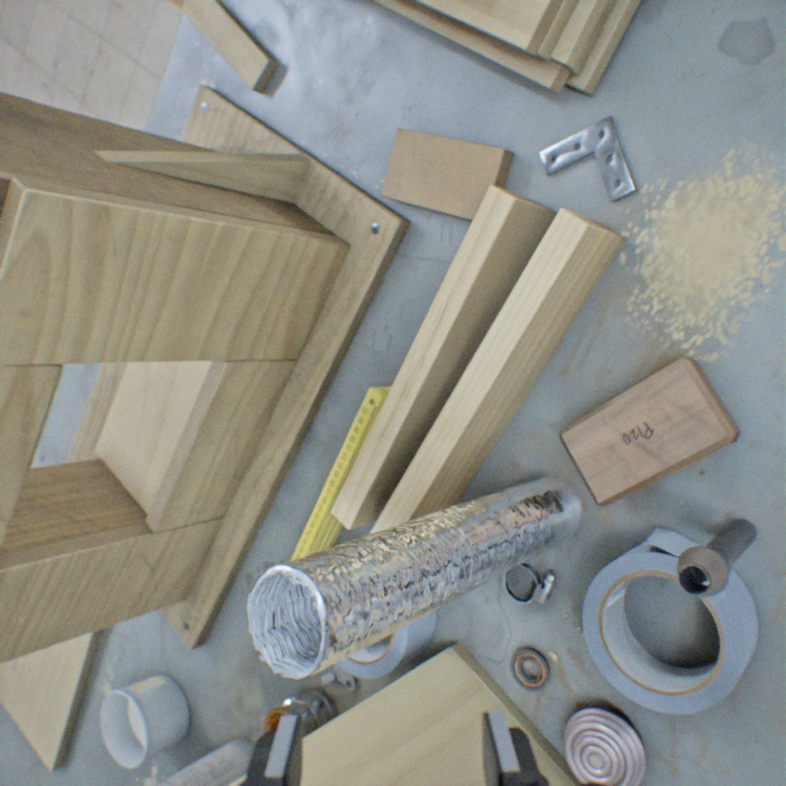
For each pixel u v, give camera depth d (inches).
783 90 19.41
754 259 19.99
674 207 21.10
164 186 22.43
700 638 21.30
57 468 33.48
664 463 20.54
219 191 24.83
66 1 91.70
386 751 20.54
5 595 24.69
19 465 21.88
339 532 28.84
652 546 21.01
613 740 21.79
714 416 19.73
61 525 30.66
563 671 23.77
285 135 29.43
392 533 16.50
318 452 29.25
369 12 26.82
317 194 27.71
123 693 33.25
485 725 9.87
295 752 9.37
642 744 22.41
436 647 26.51
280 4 29.24
